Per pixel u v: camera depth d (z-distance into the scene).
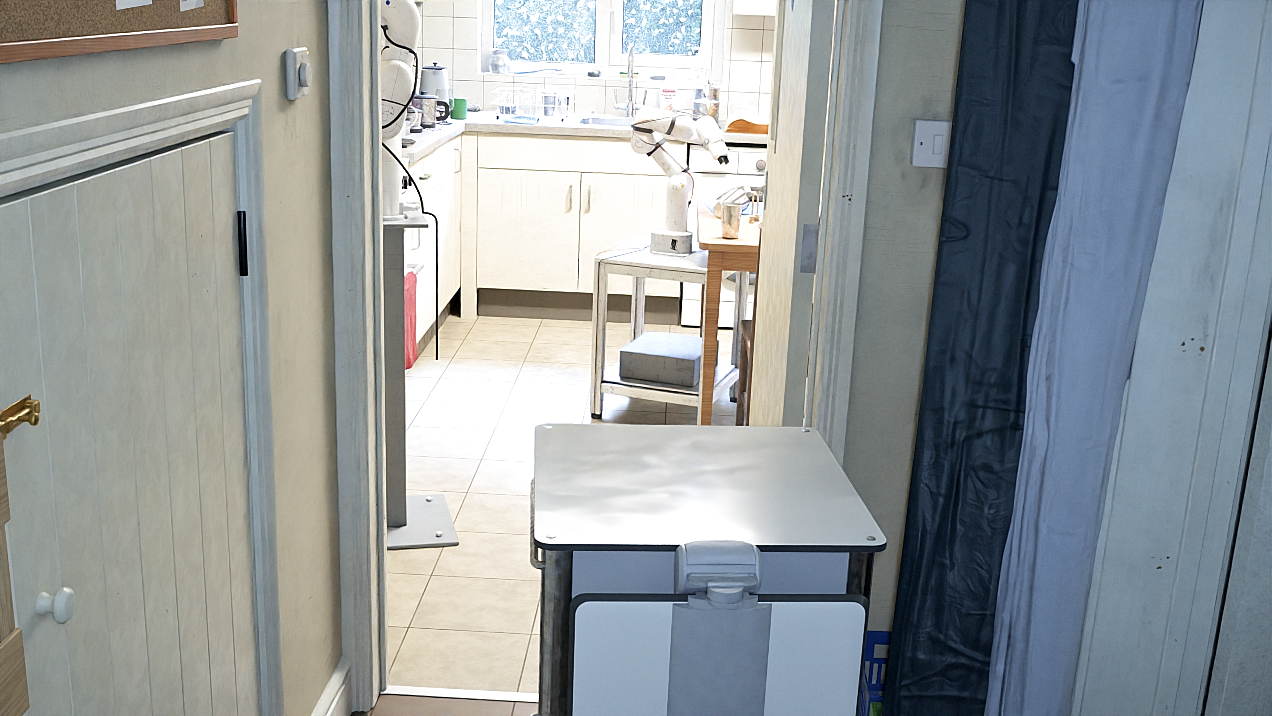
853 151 2.482
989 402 1.797
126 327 1.607
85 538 1.519
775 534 1.639
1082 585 1.818
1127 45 1.628
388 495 3.752
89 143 1.446
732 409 5.006
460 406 4.913
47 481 1.417
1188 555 1.875
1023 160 1.706
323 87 2.444
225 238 1.950
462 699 2.909
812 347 2.678
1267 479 1.808
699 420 4.693
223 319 1.958
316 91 2.398
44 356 1.397
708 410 4.392
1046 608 1.809
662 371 4.774
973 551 1.857
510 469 4.298
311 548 2.517
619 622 1.527
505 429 4.680
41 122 1.350
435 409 4.867
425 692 2.926
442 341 5.784
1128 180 1.671
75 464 1.484
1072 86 1.669
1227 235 1.762
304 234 2.367
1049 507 1.785
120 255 1.581
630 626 1.529
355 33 2.461
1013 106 1.690
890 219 2.529
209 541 1.942
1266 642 1.883
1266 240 1.762
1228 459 1.846
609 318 6.222
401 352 3.648
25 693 1.219
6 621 1.198
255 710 2.205
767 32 6.364
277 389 2.248
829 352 2.589
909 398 2.623
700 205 4.922
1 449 1.155
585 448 1.917
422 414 4.805
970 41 1.676
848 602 1.541
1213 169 1.740
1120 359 1.739
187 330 1.813
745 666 1.536
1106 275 1.699
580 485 1.774
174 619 1.814
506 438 4.589
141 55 1.611
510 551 3.679
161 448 1.739
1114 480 1.868
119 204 1.569
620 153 5.953
